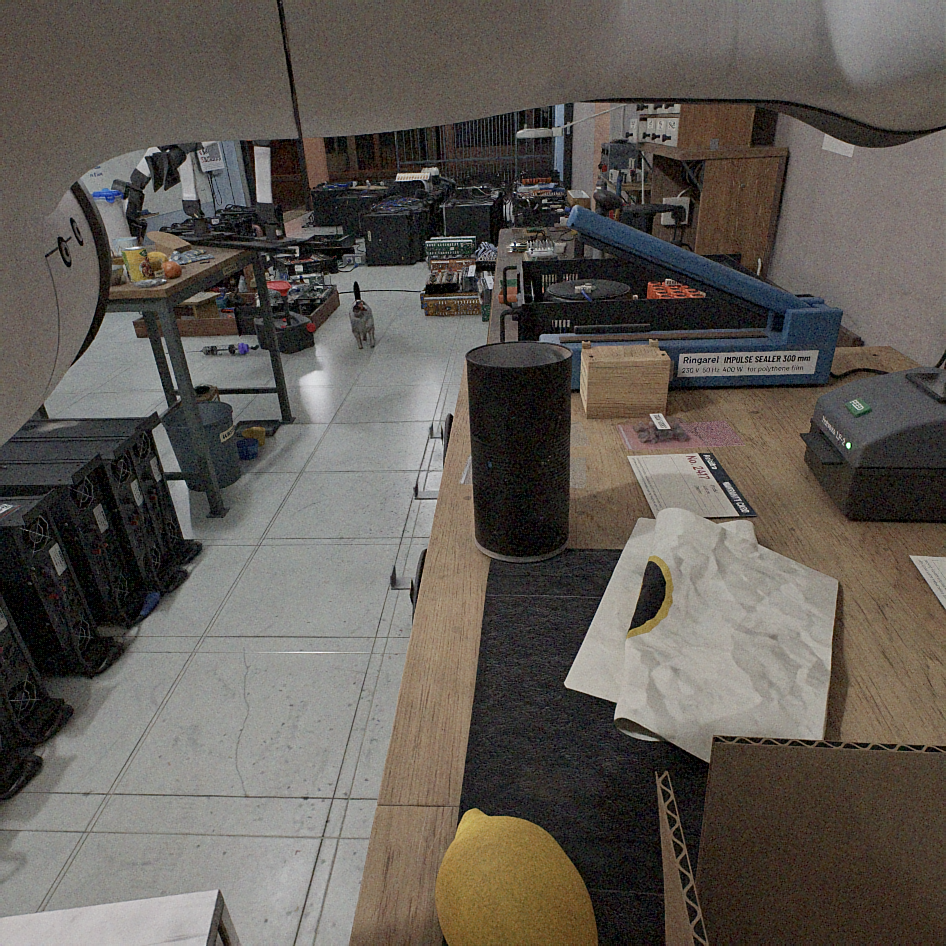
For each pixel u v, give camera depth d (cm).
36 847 134.7
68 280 18.9
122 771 149.9
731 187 170.6
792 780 21.2
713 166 168.6
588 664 53.6
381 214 657.1
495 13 13.8
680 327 136.3
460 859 33.6
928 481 67.9
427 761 47.0
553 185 760.7
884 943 23.4
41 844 135.2
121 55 13.0
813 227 154.9
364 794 142.0
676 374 105.3
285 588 207.0
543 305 135.7
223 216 732.3
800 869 22.5
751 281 100.5
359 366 395.3
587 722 48.8
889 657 53.8
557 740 47.5
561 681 52.4
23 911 123.6
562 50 15.8
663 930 36.2
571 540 70.6
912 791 20.9
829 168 146.6
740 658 50.9
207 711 164.4
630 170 325.3
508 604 61.1
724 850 22.5
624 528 72.2
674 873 17.6
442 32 13.8
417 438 301.3
